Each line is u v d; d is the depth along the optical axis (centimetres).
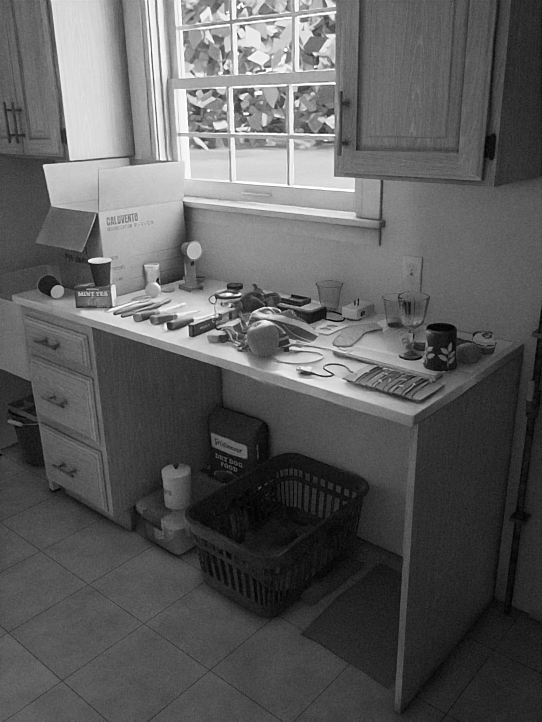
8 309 272.0
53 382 258.2
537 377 193.1
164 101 272.1
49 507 287.7
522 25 152.3
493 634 214.8
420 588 178.9
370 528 259.0
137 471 265.3
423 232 209.9
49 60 253.2
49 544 263.3
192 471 289.4
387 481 247.1
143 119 275.6
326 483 261.5
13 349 281.0
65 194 262.7
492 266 198.5
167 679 200.2
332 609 226.2
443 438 169.0
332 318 224.0
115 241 248.5
